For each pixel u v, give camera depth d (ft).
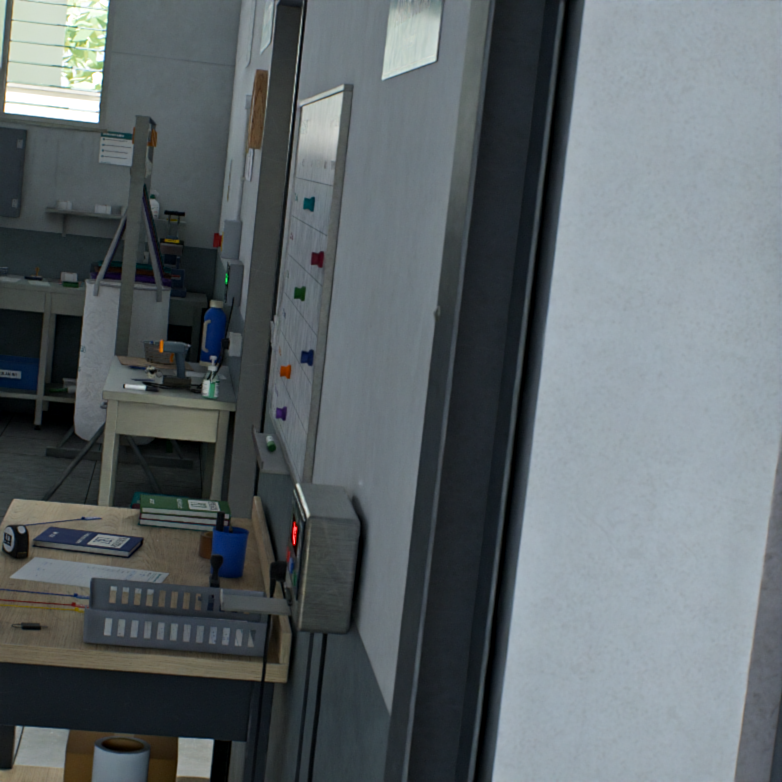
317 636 9.934
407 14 8.405
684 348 4.797
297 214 14.213
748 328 4.809
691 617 4.893
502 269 4.916
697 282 4.778
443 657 5.034
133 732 11.202
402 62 8.422
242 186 26.740
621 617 4.871
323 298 11.058
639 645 4.886
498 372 4.950
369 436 8.423
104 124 39.410
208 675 11.079
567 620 4.855
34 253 39.427
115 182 39.430
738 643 4.917
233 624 11.166
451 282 4.812
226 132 39.559
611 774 4.924
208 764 18.197
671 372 4.801
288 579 8.739
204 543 13.800
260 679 11.118
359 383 9.055
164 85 39.286
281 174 21.758
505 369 4.903
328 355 10.884
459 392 4.945
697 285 4.779
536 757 4.894
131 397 22.615
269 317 21.957
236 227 26.629
